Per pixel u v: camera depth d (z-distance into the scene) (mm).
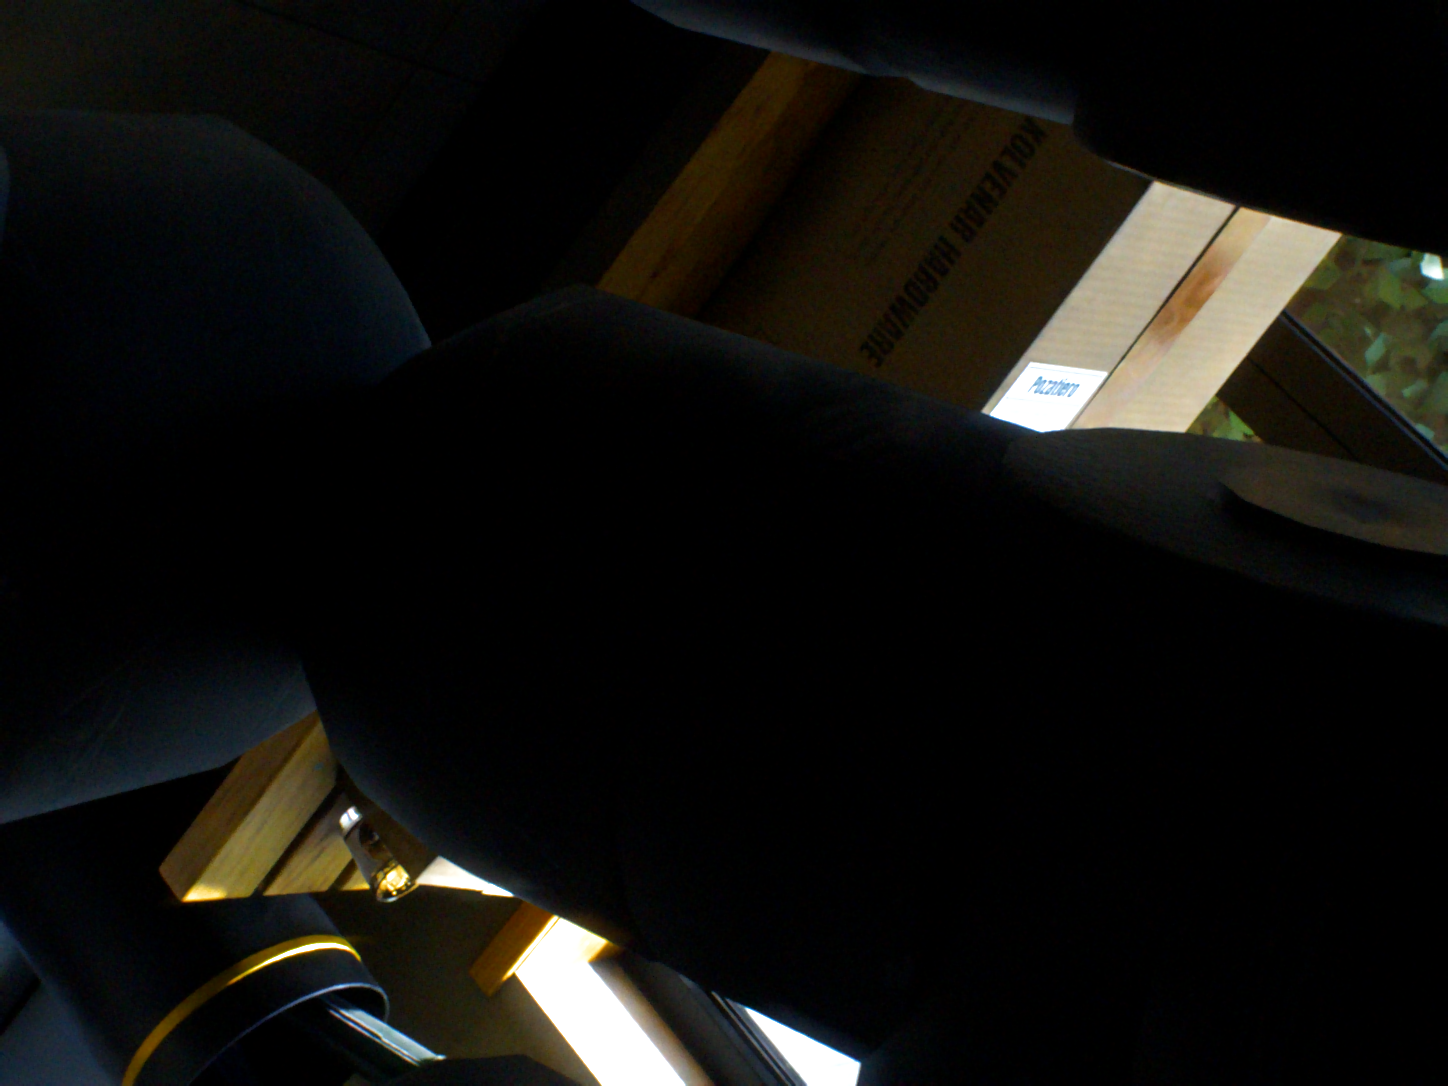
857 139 1617
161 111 1921
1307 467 84
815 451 80
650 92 2152
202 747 93
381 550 85
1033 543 73
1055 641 71
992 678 74
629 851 80
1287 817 65
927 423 81
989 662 74
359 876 1938
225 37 1909
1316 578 69
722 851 78
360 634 85
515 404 85
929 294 1589
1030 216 1548
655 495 81
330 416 91
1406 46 64
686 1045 2250
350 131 2071
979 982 74
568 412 84
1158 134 68
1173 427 1777
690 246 1624
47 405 81
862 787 75
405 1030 2226
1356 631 67
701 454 81
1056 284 1538
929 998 76
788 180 1643
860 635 76
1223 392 2034
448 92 2114
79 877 2051
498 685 82
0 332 80
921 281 1592
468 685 83
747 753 77
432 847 89
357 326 93
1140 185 1505
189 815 2086
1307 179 65
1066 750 71
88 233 85
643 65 2157
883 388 84
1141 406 1717
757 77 1593
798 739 76
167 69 1894
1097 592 70
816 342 1636
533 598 81
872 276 1612
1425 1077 59
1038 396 1599
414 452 85
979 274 1569
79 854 2057
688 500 81
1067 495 73
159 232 87
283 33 1945
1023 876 72
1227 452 84
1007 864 73
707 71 2129
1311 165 65
